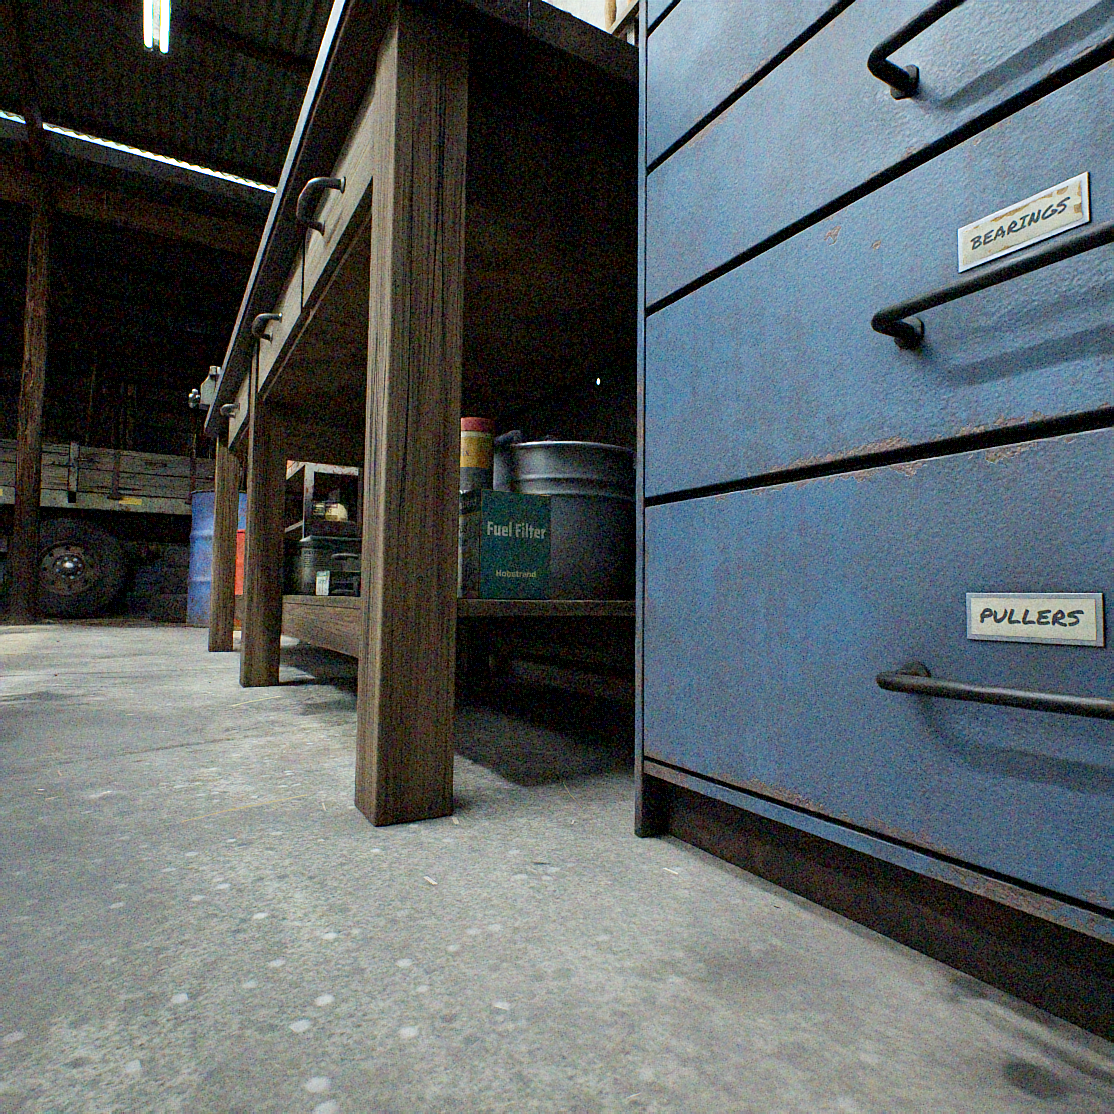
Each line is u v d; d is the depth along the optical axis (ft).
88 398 41.502
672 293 2.112
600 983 1.329
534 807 2.436
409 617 2.285
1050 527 1.191
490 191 2.777
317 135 3.075
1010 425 1.255
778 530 1.711
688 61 2.089
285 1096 1.020
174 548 16.991
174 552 16.950
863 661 1.493
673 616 2.042
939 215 1.387
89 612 18.360
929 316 1.396
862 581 1.503
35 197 15.500
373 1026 1.188
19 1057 1.097
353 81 2.748
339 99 2.849
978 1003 1.280
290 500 17.903
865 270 1.529
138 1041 1.140
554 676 5.677
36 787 2.602
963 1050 1.145
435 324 2.377
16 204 19.070
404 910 1.627
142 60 14.012
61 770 2.854
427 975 1.349
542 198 2.895
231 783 2.692
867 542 1.496
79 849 1.984
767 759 1.712
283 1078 1.057
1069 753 1.153
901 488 1.433
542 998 1.277
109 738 3.487
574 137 2.987
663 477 2.110
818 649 1.594
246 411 6.167
